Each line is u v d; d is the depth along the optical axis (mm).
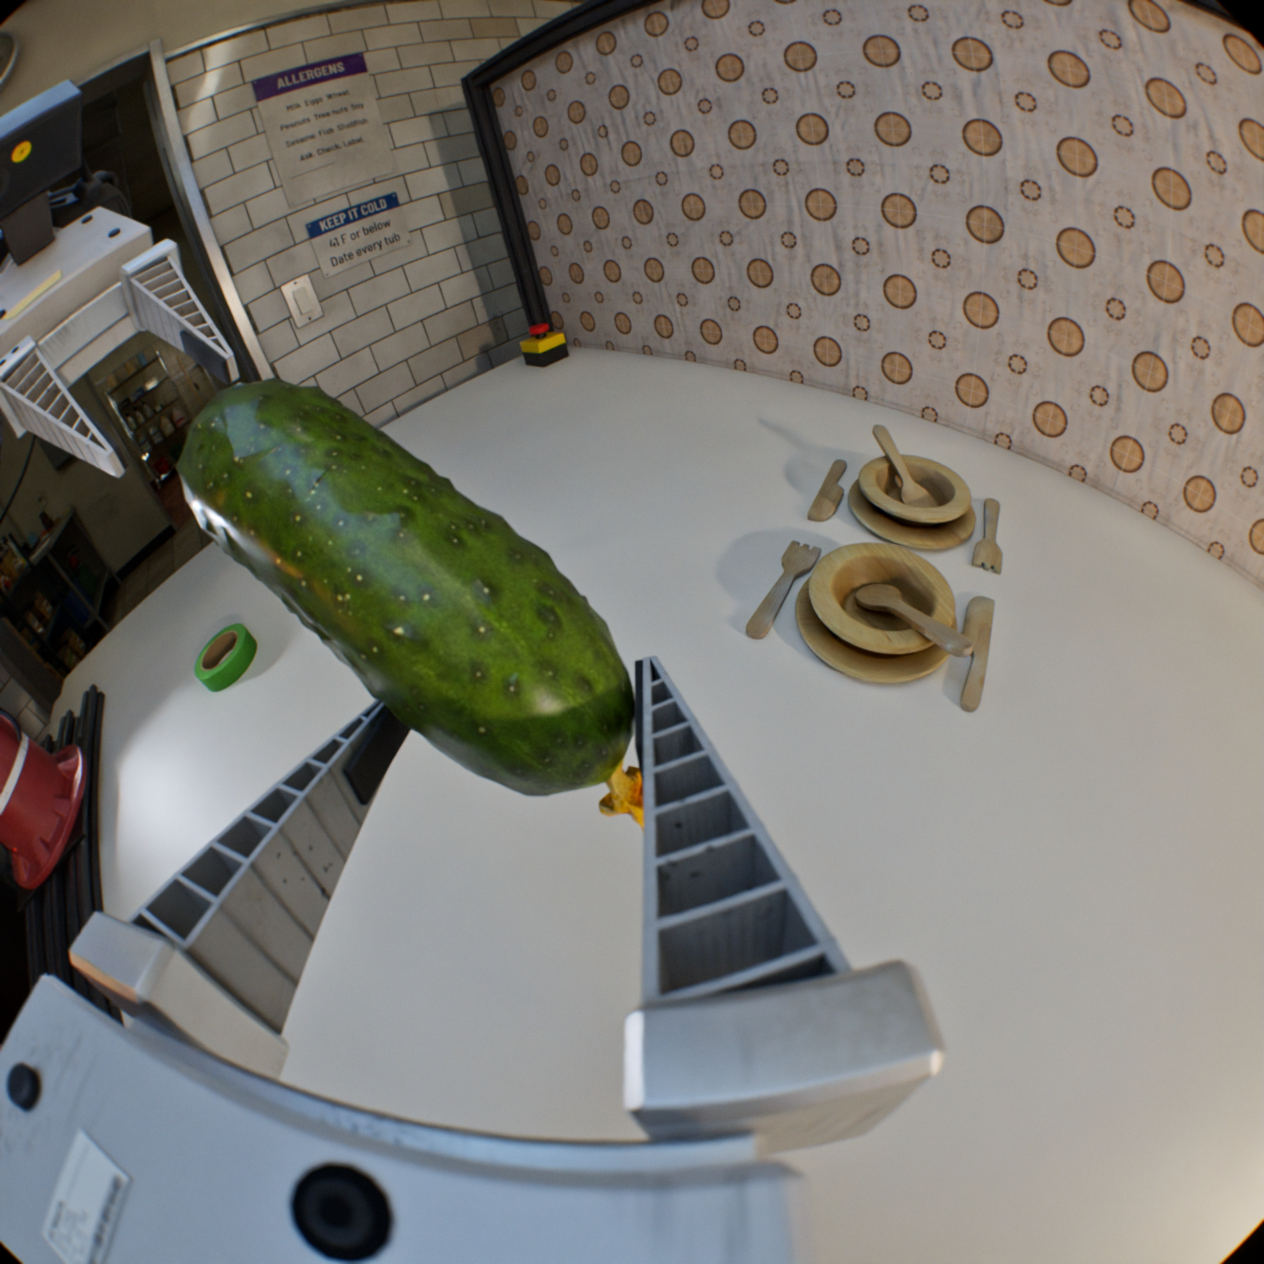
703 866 60
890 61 267
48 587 2008
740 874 63
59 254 81
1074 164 221
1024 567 386
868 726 324
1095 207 239
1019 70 178
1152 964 153
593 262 827
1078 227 271
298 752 399
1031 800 256
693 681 378
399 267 990
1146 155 145
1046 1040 157
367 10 473
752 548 466
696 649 398
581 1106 198
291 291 834
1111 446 395
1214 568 320
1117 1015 145
